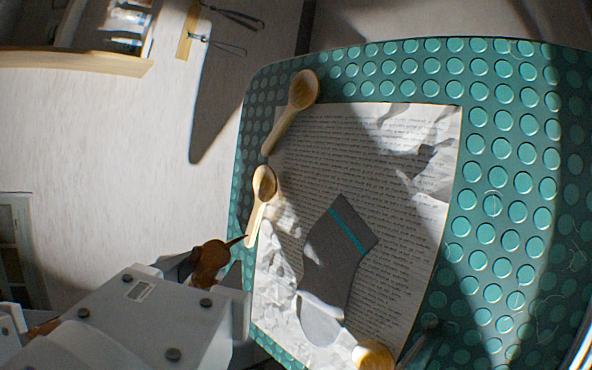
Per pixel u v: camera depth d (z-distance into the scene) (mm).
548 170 153
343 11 1257
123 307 87
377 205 291
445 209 232
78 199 777
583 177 124
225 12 1037
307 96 365
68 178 733
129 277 107
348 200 320
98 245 863
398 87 268
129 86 841
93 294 87
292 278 392
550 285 143
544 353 129
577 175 129
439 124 235
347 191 321
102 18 657
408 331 251
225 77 1143
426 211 247
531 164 166
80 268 804
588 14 67
